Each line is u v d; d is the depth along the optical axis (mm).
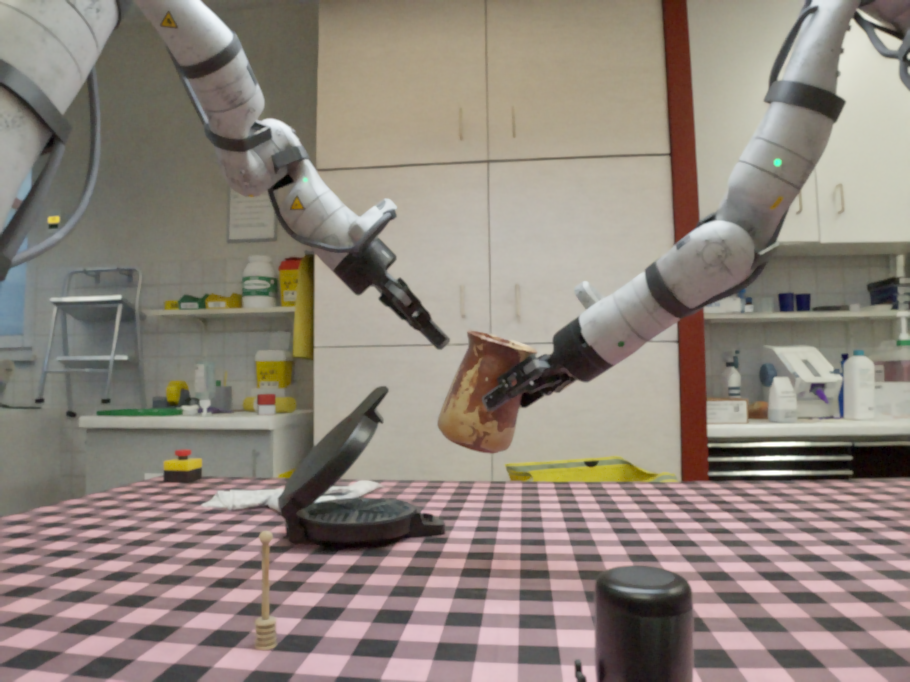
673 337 1860
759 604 633
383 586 717
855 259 2300
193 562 808
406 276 1966
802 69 544
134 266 2567
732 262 584
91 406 2628
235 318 2573
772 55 2059
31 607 628
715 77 2078
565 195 1923
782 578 714
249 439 1953
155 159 2671
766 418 2037
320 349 1985
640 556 825
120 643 547
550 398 1891
